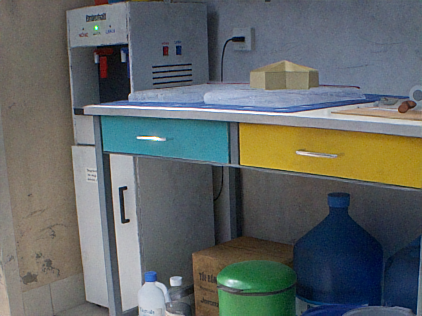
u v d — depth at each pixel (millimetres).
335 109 1613
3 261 2300
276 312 1886
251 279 1861
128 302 2416
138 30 2075
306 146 1526
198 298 2336
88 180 2359
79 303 2605
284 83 1752
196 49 2286
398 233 2153
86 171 2352
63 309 2550
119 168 2240
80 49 2283
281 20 2172
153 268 2364
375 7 1958
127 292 2403
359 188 2191
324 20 2077
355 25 2018
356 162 1459
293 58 2191
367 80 2054
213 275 2259
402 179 1404
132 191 2233
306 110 1582
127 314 2186
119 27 2074
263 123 1588
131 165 2200
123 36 2075
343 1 2016
